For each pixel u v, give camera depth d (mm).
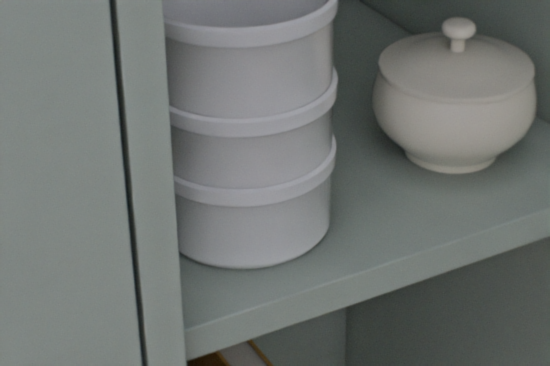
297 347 1005
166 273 504
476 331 833
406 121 627
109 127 459
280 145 547
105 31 439
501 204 625
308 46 531
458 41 635
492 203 626
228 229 566
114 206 476
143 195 481
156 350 522
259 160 547
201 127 539
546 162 661
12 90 432
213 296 562
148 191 481
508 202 626
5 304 473
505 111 620
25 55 428
